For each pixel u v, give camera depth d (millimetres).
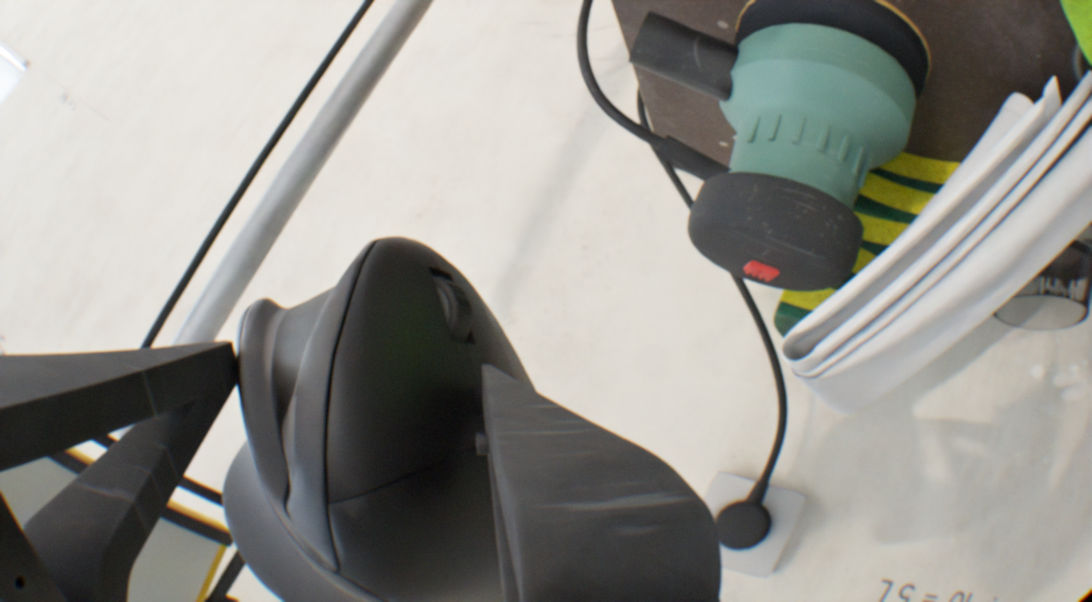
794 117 357
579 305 586
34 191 880
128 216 795
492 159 715
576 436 83
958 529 348
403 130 771
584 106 726
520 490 65
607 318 571
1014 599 281
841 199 333
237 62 927
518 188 684
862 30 368
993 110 384
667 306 563
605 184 660
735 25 444
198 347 115
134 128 903
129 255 752
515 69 784
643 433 492
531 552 53
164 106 914
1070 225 328
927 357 344
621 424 503
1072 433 358
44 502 281
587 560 52
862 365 313
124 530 75
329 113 478
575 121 717
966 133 413
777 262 335
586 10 451
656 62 407
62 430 69
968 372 435
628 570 51
